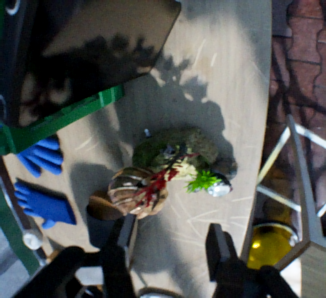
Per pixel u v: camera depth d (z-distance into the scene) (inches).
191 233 14.35
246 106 9.74
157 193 9.09
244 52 8.77
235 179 11.50
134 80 11.28
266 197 48.76
